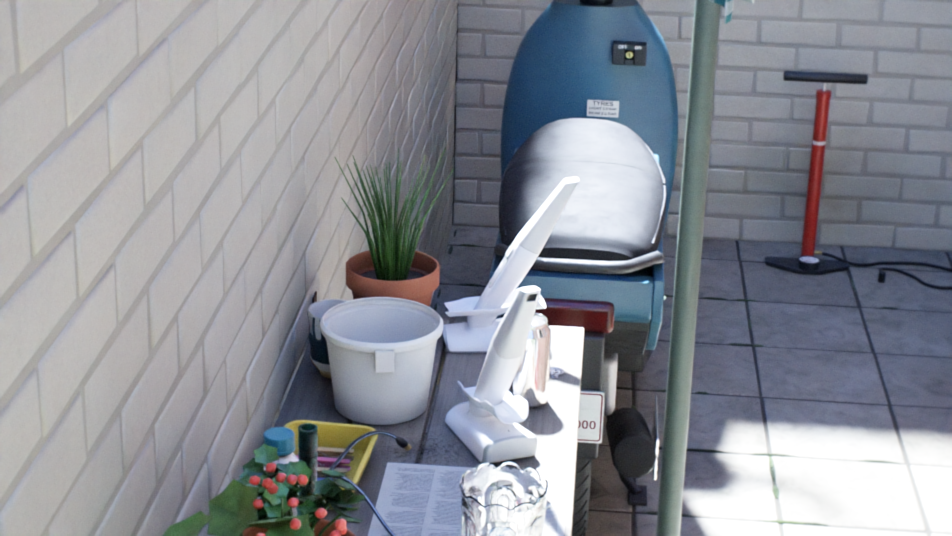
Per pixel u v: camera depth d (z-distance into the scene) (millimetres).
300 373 2623
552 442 2436
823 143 5047
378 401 2452
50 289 1436
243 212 2203
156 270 1791
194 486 2016
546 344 2497
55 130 1429
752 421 4240
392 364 2413
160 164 1774
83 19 1494
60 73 1435
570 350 2722
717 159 5286
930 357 4609
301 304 2698
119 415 1680
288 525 1653
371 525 2212
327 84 2823
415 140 4230
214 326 2069
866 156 5245
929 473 4014
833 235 5338
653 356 4572
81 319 1526
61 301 1468
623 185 3378
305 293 2730
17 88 1335
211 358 2059
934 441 4164
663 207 3382
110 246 1606
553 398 2564
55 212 1435
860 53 5137
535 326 2483
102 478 1626
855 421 4254
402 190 3980
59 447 1483
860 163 5253
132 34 1644
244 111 2182
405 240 2645
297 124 2557
